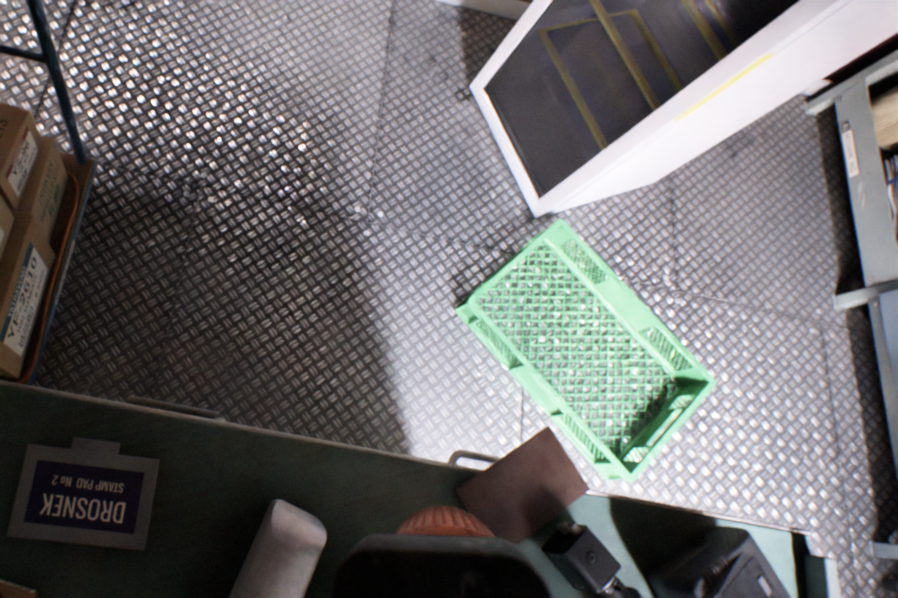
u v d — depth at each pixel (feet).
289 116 5.624
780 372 5.561
